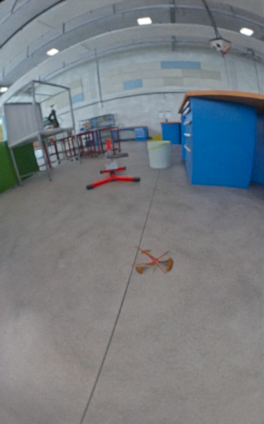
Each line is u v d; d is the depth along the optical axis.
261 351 0.206
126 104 7.215
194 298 0.456
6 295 0.467
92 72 6.051
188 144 1.394
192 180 1.320
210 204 1.002
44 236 0.864
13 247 0.781
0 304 0.417
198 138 1.087
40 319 0.401
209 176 1.253
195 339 0.327
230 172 1.170
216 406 0.105
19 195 1.822
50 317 0.415
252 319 0.319
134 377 0.247
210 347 0.291
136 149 4.107
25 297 0.478
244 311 0.357
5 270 0.604
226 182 1.235
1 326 0.325
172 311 0.429
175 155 2.784
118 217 0.971
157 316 0.421
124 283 0.551
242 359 0.216
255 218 0.793
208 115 0.944
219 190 1.199
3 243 0.825
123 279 0.568
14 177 2.334
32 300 0.470
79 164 3.051
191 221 0.853
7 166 2.097
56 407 0.114
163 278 0.552
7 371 0.165
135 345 0.340
